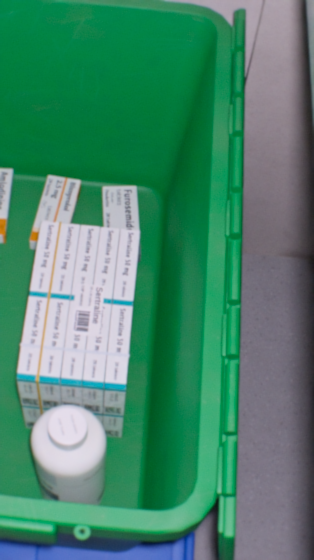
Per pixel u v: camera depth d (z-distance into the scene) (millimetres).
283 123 1209
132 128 1074
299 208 1380
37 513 624
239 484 1275
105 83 1016
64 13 933
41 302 890
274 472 1293
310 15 528
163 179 1134
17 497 628
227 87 878
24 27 948
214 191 805
